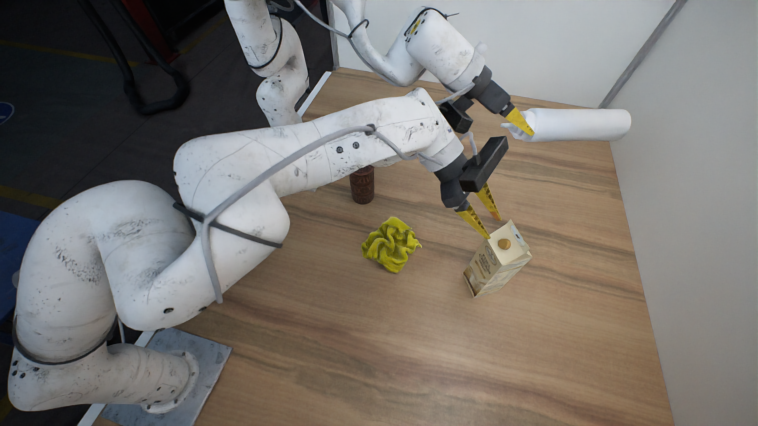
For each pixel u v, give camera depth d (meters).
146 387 0.532
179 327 0.722
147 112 2.497
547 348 0.701
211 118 2.523
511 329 0.725
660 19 0.944
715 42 0.745
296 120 0.838
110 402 0.492
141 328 0.281
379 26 1.195
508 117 0.549
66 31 3.376
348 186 0.978
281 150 0.321
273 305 0.754
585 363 0.684
